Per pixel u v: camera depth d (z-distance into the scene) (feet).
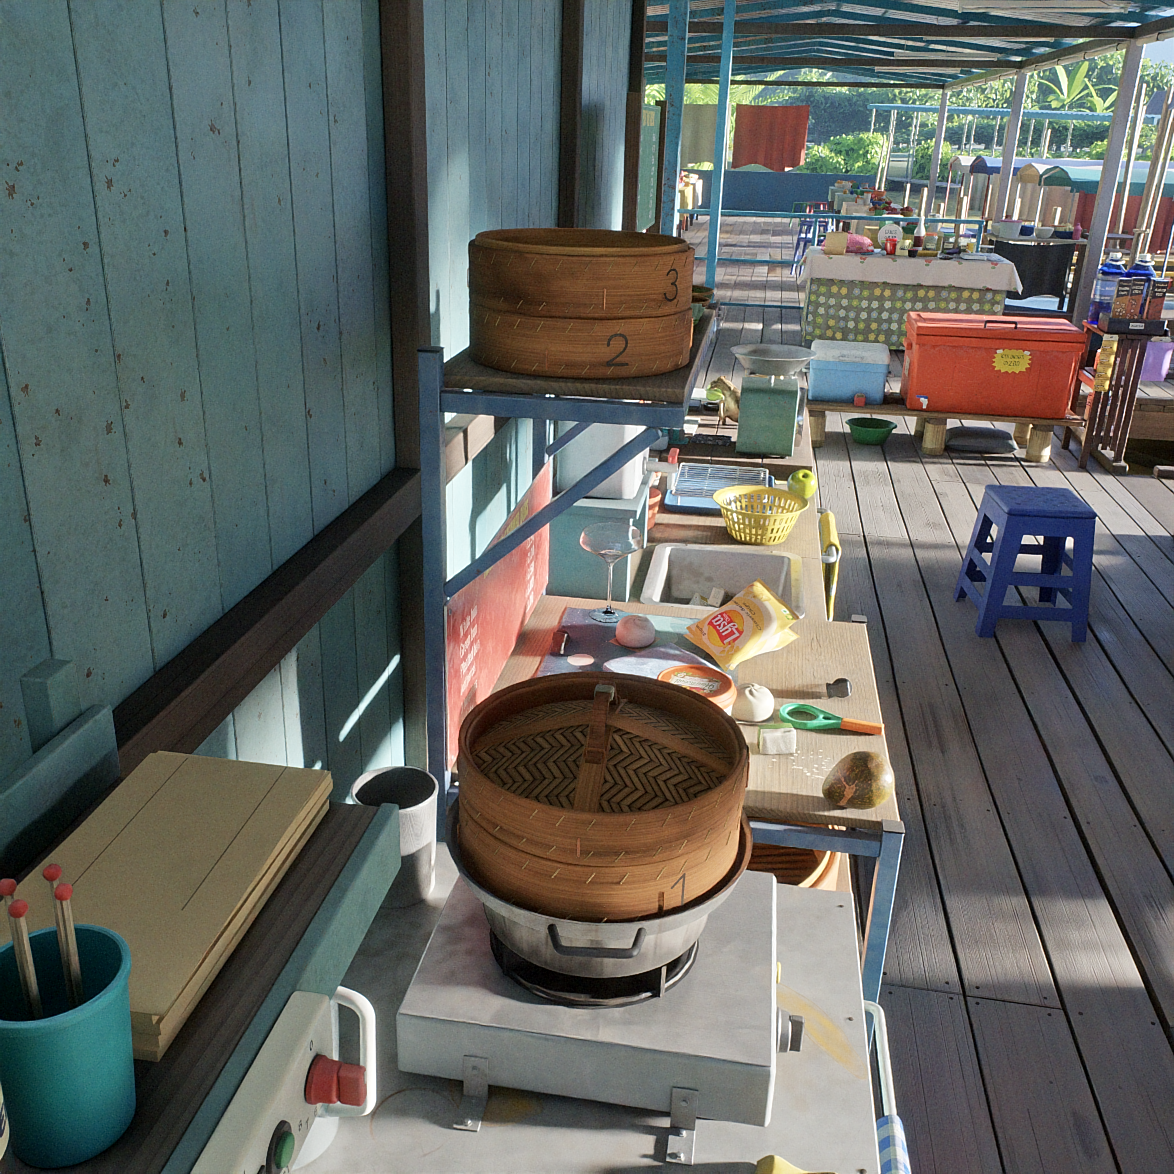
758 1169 3.358
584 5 10.115
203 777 2.581
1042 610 13.421
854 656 6.299
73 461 3.103
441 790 4.995
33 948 1.787
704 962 3.813
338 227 4.841
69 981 1.756
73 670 2.595
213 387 3.857
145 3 3.267
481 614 5.308
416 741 6.479
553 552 7.703
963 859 9.381
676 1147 3.462
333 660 5.237
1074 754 11.054
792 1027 3.670
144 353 3.410
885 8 37.217
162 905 2.162
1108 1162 6.666
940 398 20.890
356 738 5.661
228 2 3.742
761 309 38.272
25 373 2.871
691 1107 3.489
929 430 21.150
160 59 3.367
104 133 3.120
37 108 2.835
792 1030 3.675
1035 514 13.076
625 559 7.636
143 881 2.228
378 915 4.433
